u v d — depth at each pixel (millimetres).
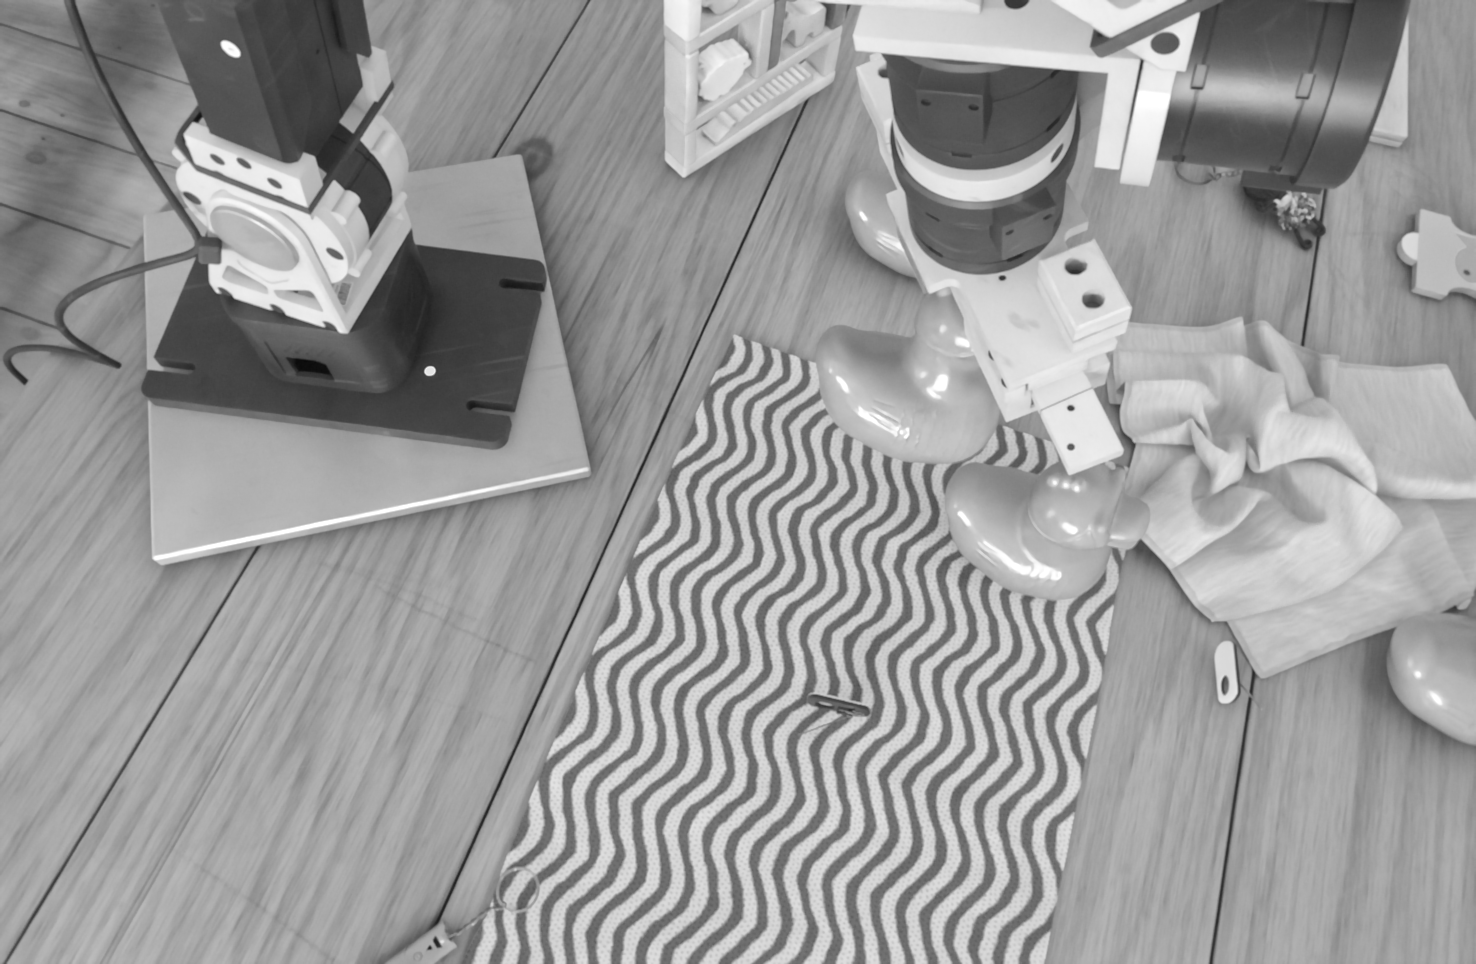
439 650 570
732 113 715
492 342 629
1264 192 711
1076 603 595
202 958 502
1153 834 544
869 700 566
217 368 613
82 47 445
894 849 534
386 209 516
